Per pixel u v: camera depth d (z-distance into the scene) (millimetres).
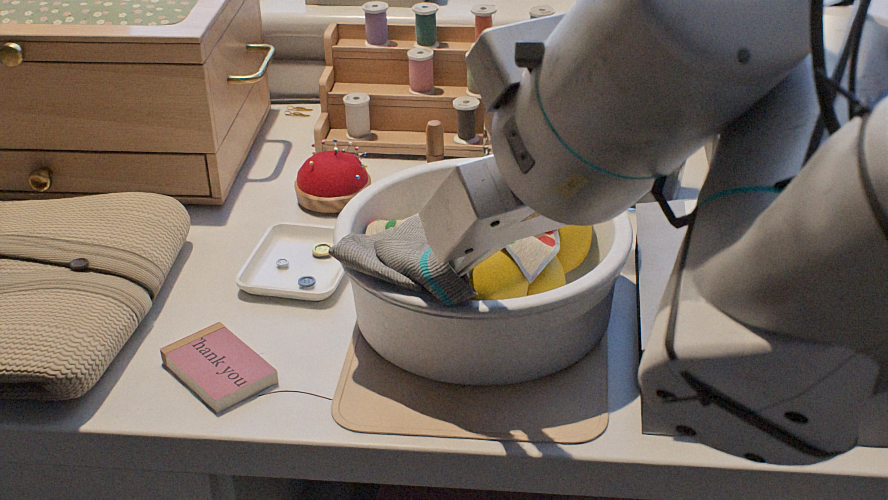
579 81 590
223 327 987
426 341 917
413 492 1206
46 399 926
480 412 907
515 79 661
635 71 554
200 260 1101
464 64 1274
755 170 555
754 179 552
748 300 498
